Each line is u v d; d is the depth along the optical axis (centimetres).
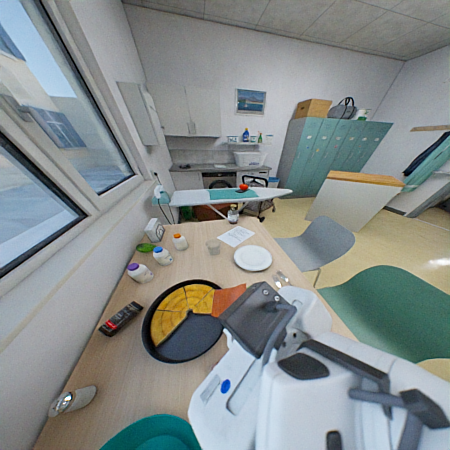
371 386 8.2
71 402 26.9
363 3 131.9
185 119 187.7
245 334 12.0
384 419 7.1
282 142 268.8
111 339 40.4
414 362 54.1
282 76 201.0
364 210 180.8
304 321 15.8
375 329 63.9
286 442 6.5
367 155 281.1
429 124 209.0
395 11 139.0
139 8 140.7
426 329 53.2
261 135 242.0
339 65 206.2
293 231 202.4
